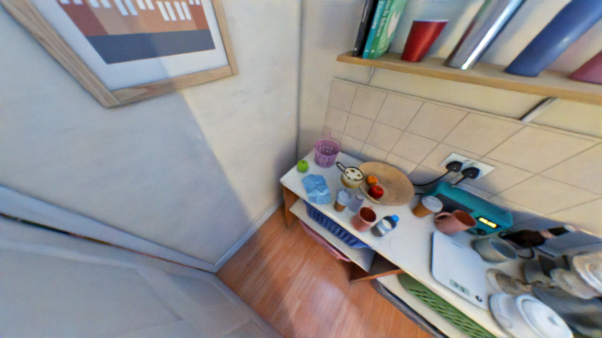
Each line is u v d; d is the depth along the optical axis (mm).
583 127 436
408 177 862
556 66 410
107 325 304
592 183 477
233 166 874
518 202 618
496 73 394
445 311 743
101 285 378
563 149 475
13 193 344
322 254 1404
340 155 1054
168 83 459
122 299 384
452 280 548
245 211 1225
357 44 504
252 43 622
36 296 262
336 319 1106
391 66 475
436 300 725
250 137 870
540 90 335
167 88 463
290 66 851
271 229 1563
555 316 414
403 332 1063
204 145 670
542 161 516
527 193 585
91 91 357
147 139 501
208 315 599
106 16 331
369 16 463
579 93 309
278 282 1256
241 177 979
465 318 632
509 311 456
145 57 404
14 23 271
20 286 259
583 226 542
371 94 738
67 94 346
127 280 462
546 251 634
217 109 639
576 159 471
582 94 307
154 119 490
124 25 355
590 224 528
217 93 607
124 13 347
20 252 323
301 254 1402
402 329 1073
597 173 461
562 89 318
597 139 428
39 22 277
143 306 412
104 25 334
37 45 295
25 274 281
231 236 1240
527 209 612
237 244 1363
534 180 553
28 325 222
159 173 579
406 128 726
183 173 655
